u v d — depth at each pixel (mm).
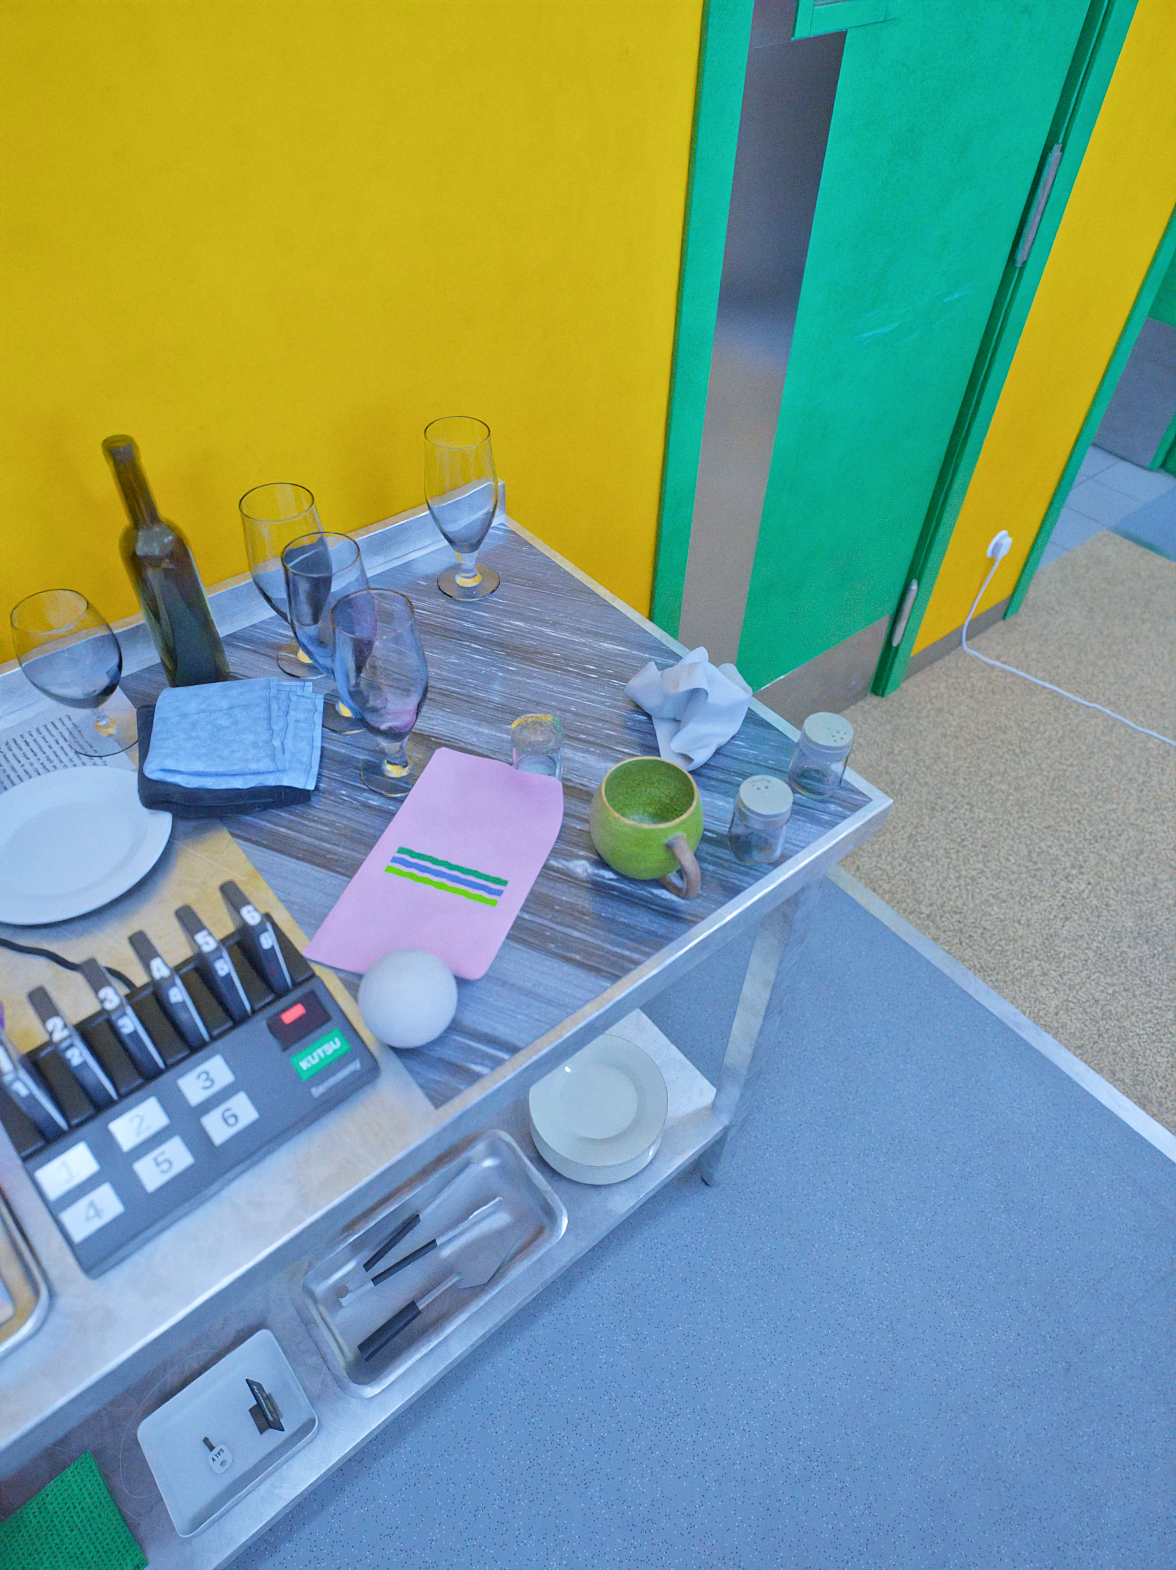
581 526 1357
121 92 756
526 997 762
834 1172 1600
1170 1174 1616
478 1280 1257
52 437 862
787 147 1217
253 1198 657
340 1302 1227
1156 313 2918
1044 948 1904
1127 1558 1282
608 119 1027
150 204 809
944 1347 1435
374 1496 1301
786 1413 1374
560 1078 1380
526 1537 1276
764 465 1563
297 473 1032
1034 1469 1341
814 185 1282
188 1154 646
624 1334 1434
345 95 855
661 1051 1483
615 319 1184
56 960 770
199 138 804
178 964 721
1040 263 1694
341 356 988
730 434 1464
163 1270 627
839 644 2106
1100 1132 1659
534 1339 1427
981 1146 1637
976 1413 1382
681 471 1406
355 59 844
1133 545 2849
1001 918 1949
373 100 871
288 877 834
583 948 794
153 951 645
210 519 1000
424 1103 704
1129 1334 1455
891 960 1876
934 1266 1509
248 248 875
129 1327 605
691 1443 1348
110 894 799
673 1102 1430
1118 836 2102
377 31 843
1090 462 3163
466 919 808
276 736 903
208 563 1027
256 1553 1260
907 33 1237
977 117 1411
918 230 1472
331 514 1087
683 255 1187
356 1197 670
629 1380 1395
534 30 926
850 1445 1352
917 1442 1357
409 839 864
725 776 927
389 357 1022
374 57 852
